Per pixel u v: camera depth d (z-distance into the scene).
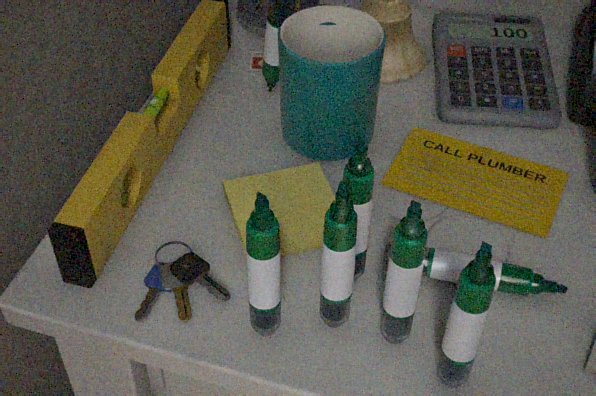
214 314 0.514
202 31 0.659
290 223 0.559
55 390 0.681
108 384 0.591
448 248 0.555
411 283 0.450
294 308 0.518
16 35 0.514
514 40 0.711
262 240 0.434
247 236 0.439
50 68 0.561
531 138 0.641
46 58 0.553
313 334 0.503
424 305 0.519
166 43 0.742
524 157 0.625
